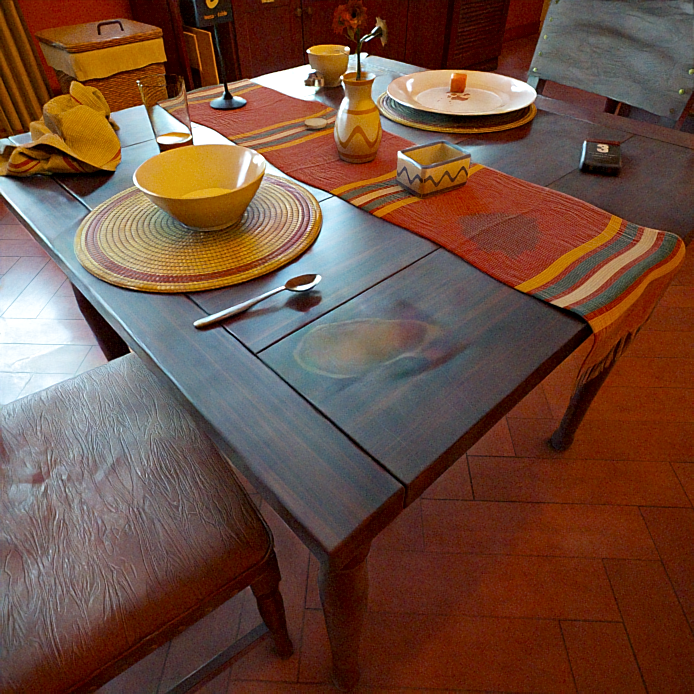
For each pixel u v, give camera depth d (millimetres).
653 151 751
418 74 982
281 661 909
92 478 674
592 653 914
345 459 350
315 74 772
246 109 910
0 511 640
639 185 666
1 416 747
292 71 1102
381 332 449
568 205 623
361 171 706
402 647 924
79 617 539
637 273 511
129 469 678
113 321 484
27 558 595
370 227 591
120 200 639
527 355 426
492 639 932
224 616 966
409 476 340
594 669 895
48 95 2258
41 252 1953
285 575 1023
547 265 525
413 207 624
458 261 535
